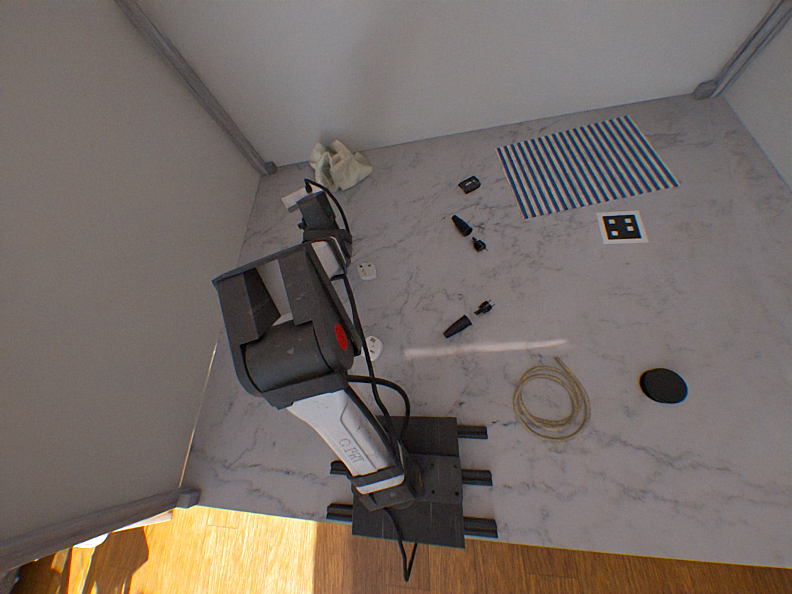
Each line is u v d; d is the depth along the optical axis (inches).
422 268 25.66
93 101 18.51
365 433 11.32
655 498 16.19
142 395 20.50
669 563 37.26
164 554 52.13
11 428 14.07
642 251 21.85
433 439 19.14
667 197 23.09
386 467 12.43
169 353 22.77
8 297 14.29
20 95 15.08
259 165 34.62
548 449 18.30
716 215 21.63
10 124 14.66
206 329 26.49
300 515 20.03
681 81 25.56
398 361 22.82
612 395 18.65
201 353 25.77
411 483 14.16
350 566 45.18
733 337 18.34
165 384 22.26
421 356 22.56
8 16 14.69
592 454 17.68
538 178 26.53
